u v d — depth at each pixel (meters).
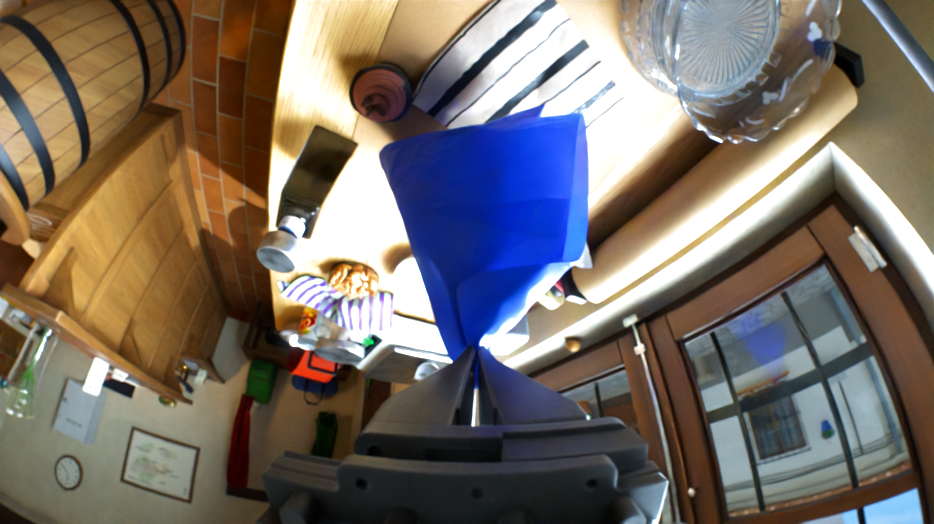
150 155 0.801
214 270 1.895
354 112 0.304
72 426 0.952
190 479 1.474
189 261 1.433
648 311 0.556
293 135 0.317
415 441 0.054
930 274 0.099
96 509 0.824
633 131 0.329
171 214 1.107
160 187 0.947
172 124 0.861
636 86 0.279
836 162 0.221
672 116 0.306
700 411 0.387
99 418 1.205
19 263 0.698
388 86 0.239
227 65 0.817
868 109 0.152
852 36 0.147
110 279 0.708
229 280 2.037
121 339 0.823
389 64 0.255
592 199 0.427
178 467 1.464
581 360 0.645
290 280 0.576
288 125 0.305
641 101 0.294
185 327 1.517
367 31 0.232
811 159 0.234
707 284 0.466
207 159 1.149
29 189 0.264
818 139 0.204
